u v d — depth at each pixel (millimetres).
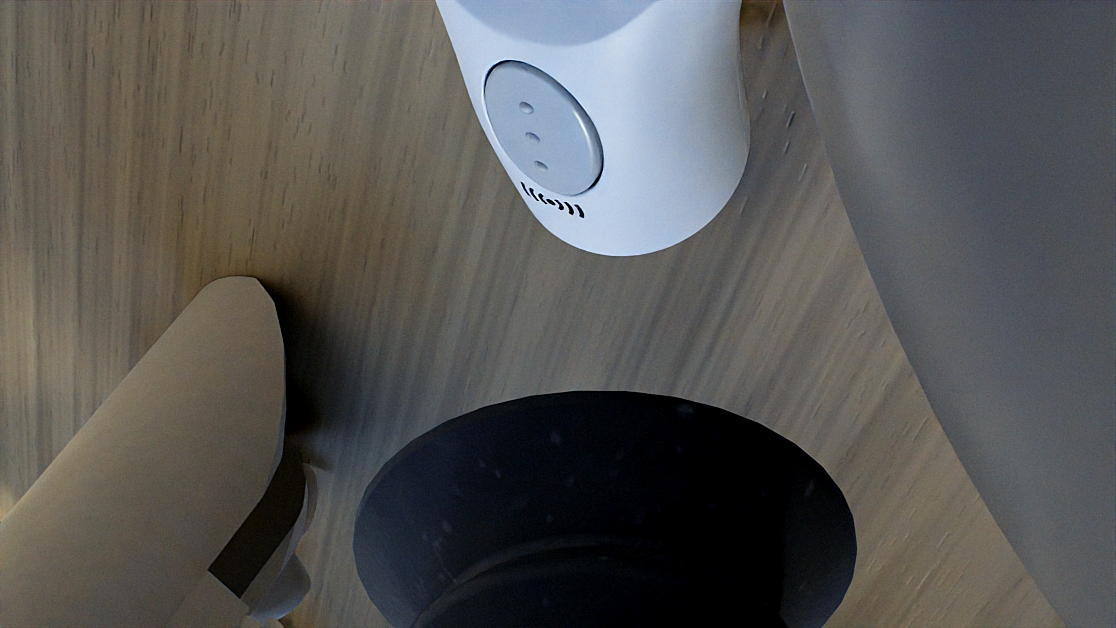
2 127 260
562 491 83
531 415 83
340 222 238
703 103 164
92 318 281
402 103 218
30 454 321
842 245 201
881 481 223
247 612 244
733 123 174
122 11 231
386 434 265
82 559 220
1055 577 52
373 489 88
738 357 220
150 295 270
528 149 165
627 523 83
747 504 85
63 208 266
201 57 229
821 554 88
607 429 83
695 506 84
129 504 226
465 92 212
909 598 235
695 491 84
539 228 221
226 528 232
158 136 244
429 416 257
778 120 194
